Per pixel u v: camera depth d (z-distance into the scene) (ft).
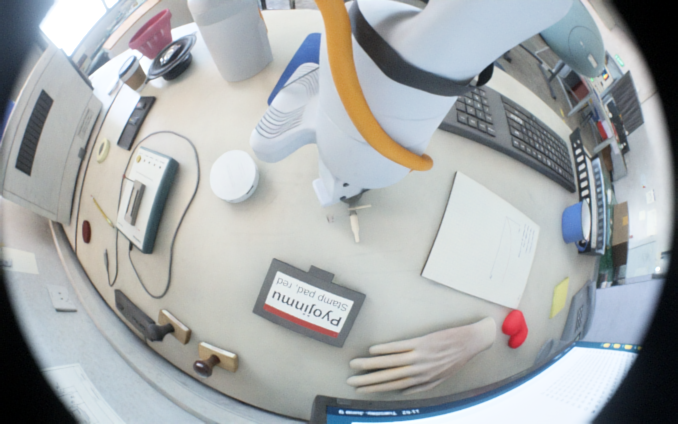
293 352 0.837
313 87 0.547
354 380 0.763
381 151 0.322
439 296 0.898
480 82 0.248
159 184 0.884
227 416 0.519
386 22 0.211
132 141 1.021
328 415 0.386
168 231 0.934
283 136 0.503
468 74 0.202
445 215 0.953
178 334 0.760
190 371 0.762
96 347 0.283
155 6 1.784
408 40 0.165
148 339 0.726
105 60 3.374
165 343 0.790
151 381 0.440
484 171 1.027
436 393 0.766
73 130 0.709
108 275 0.828
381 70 0.219
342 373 0.816
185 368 0.763
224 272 0.906
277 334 0.855
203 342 0.800
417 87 0.226
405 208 0.980
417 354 0.743
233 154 0.954
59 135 0.461
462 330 0.774
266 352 0.831
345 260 0.931
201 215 0.957
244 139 1.037
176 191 0.978
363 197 0.987
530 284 0.893
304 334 0.810
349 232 0.955
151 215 0.855
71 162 0.798
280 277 0.858
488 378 0.759
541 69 4.713
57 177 0.556
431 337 0.771
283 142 0.504
